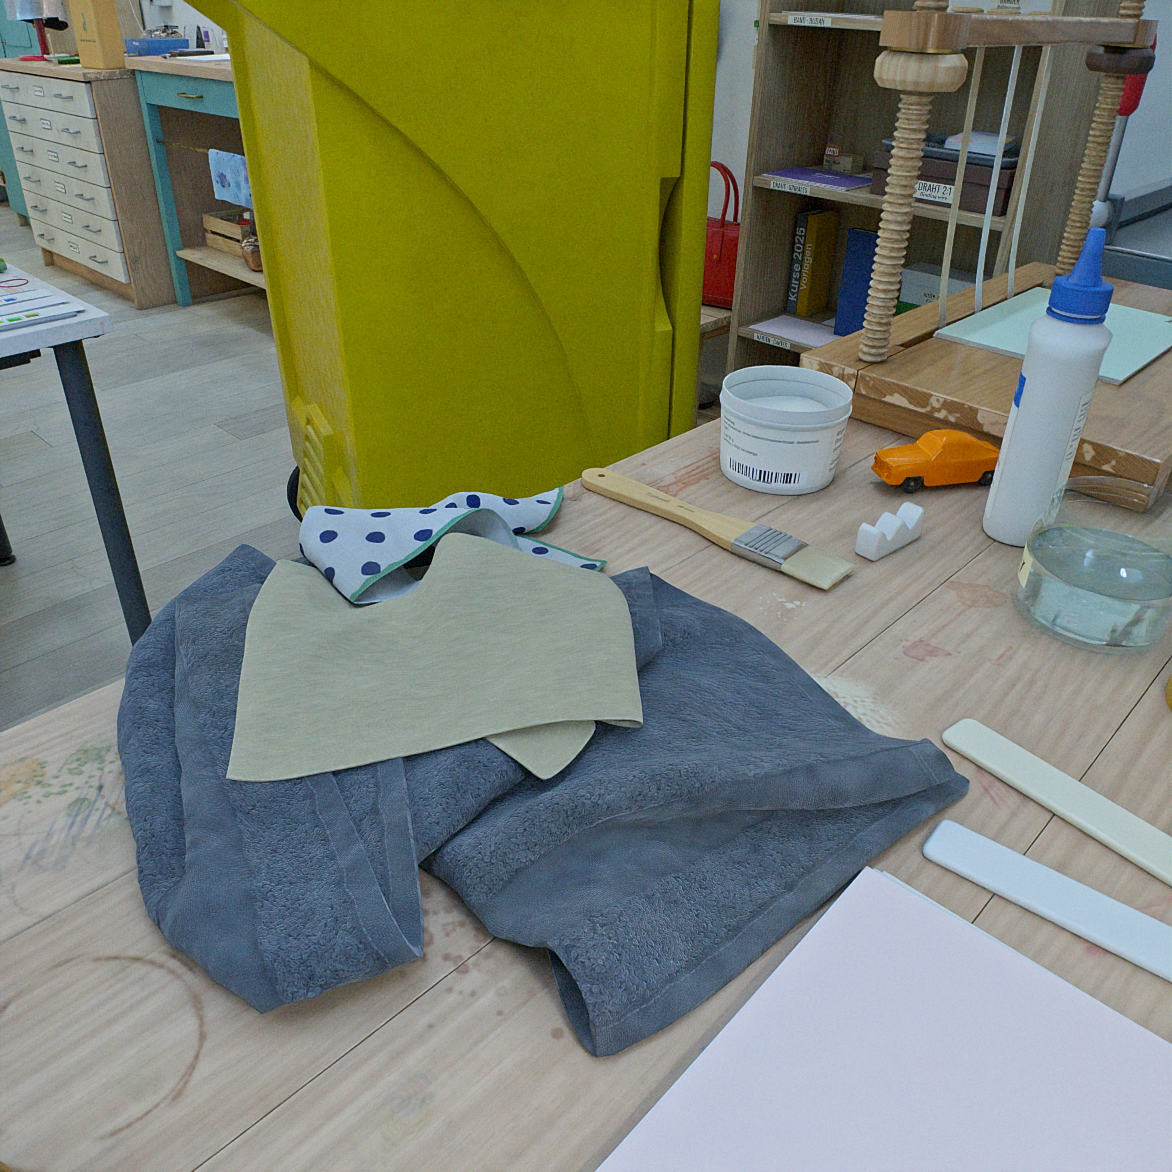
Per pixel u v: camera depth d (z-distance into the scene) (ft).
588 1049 0.981
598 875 1.125
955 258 7.157
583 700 1.298
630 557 1.838
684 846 1.194
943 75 1.992
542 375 4.964
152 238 12.291
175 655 1.435
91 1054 0.971
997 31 2.143
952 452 2.059
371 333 4.480
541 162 4.363
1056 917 1.128
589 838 1.168
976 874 1.181
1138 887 1.183
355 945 1.005
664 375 5.144
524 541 1.870
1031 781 1.320
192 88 10.500
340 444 5.543
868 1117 0.914
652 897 1.099
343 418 5.263
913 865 1.210
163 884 1.121
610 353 5.000
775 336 7.415
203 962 1.010
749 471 2.066
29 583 6.925
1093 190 3.038
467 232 4.438
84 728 1.394
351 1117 0.926
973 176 6.012
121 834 1.225
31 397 9.932
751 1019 1.002
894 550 1.879
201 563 7.206
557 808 1.144
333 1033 1.001
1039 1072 0.954
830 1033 0.989
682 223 4.760
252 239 11.436
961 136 6.230
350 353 4.484
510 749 1.241
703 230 4.827
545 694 1.294
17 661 6.142
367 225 4.235
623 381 5.116
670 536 1.910
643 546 1.874
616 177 4.547
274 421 9.487
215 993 1.036
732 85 7.983
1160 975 1.068
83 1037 0.986
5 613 6.597
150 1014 1.012
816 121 7.305
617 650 1.370
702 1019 1.024
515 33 4.043
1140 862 1.204
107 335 11.649
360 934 1.011
